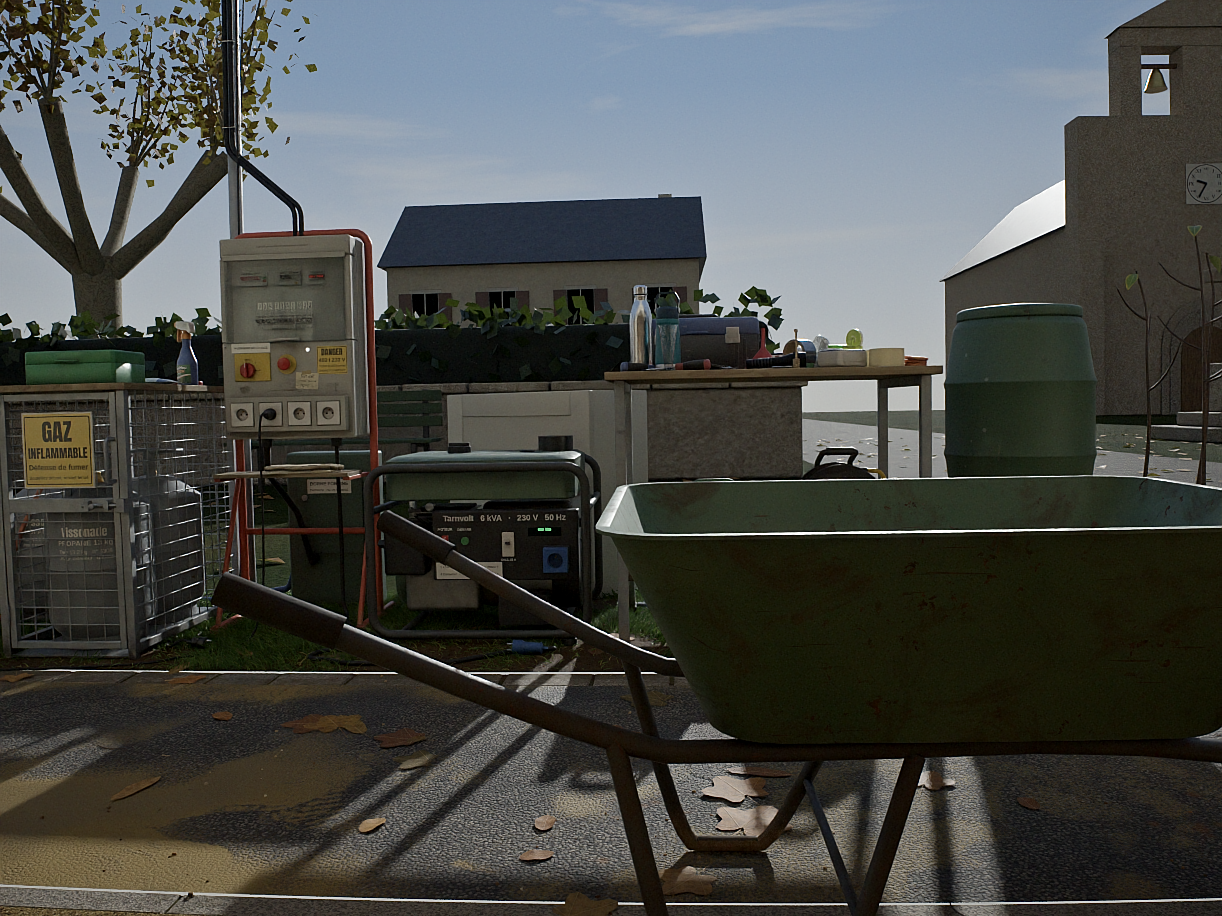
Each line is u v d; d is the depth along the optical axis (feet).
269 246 9.800
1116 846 4.706
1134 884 4.322
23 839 4.997
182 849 4.892
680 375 8.582
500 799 5.508
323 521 10.892
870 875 3.328
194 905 4.328
